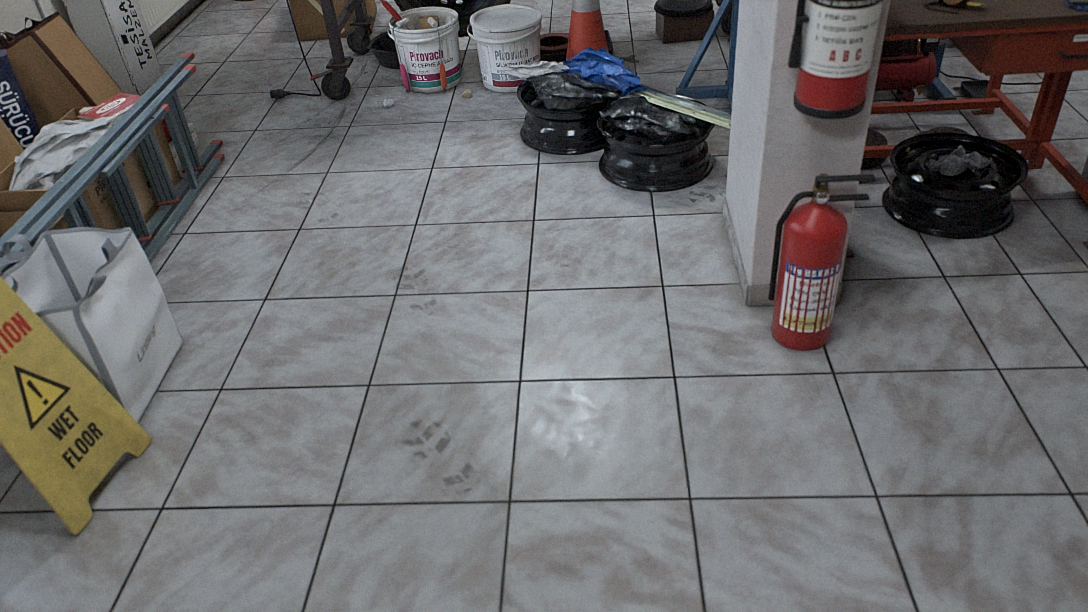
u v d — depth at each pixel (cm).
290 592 178.5
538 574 177.8
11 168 280.5
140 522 196.2
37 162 272.9
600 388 221.2
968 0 222.9
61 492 191.8
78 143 282.3
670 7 399.2
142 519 196.8
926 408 208.1
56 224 260.0
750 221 235.1
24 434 185.7
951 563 173.7
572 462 201.7
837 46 181.7
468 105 367.3
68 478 193.8
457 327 245.4
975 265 252.5
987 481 189.5
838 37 180.5
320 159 335.8
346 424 216.9
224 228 298.4
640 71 384.1
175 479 206.2
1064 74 273.7
